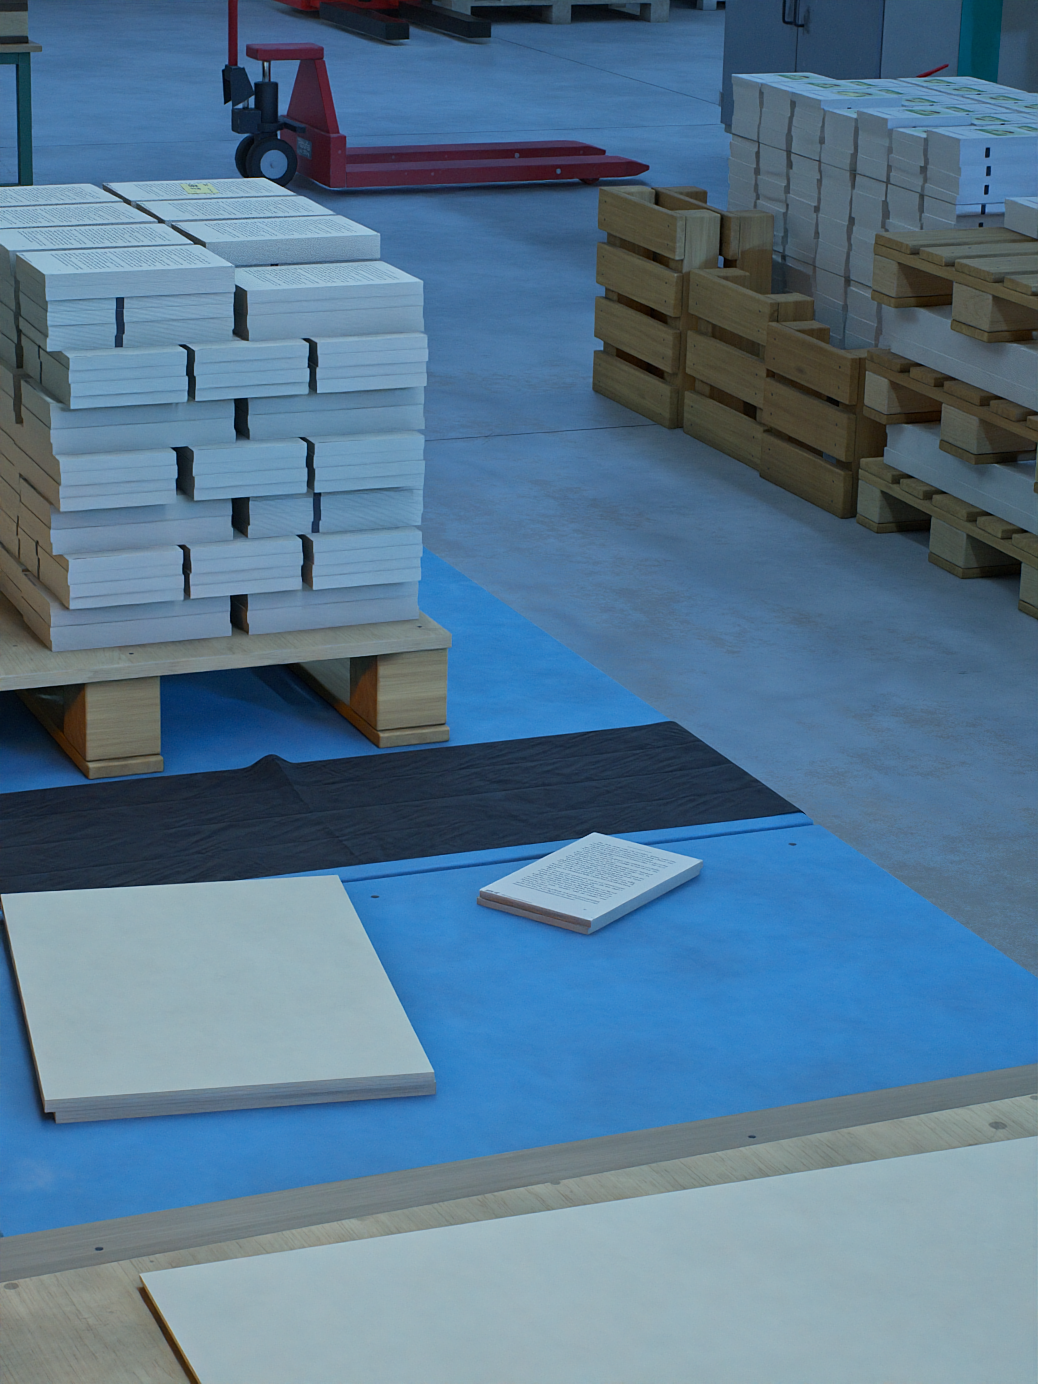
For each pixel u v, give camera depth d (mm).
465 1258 2273
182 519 3727
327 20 16036
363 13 15659
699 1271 2263
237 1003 3045
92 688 3682
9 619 3835
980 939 3310
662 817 3631
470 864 3485
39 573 3785
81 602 3679
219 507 3741
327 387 3715
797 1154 2467
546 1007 3115
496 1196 2387
